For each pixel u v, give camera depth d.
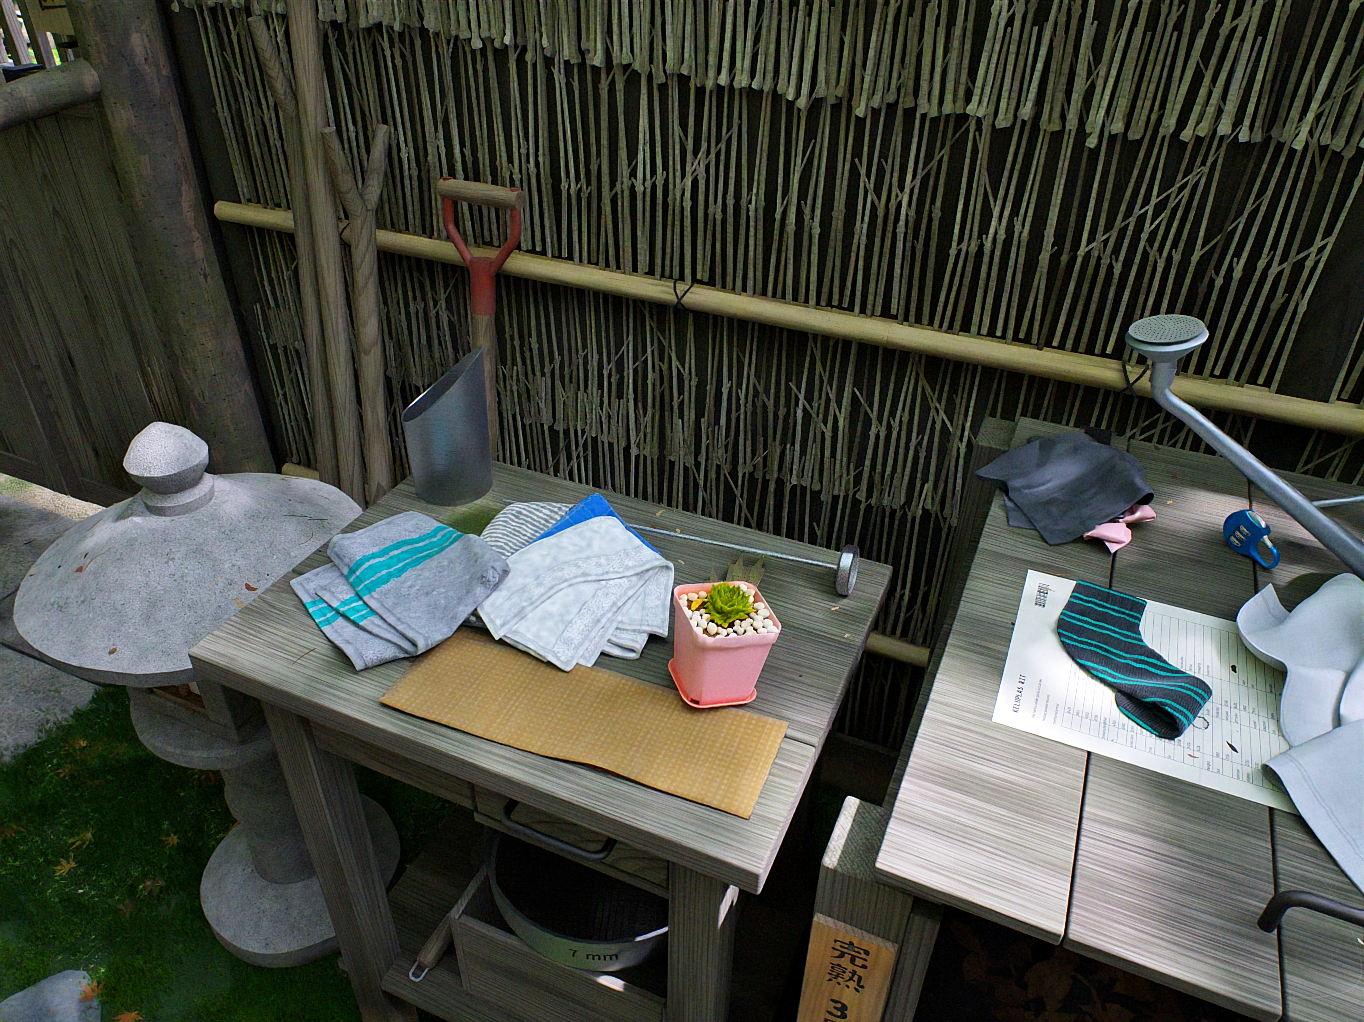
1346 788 0.689
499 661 0.918
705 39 1.229
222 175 1.662
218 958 1.473
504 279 1.546
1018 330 1.259
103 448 2.233
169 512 1.119
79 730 1.825
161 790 1.715
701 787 0.800
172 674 1.048
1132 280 1.166
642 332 1.496
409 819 1.681
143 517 1.121
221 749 1.215
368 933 1.187
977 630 0.850
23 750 1.798
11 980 1.440
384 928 1.220
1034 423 1.153
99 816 1.672
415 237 1.540
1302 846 0.672
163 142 1.308
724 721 0.860
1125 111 1.079
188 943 1.492
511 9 1.302
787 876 1.286
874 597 1.009
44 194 1.861
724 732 0.850
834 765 1.726
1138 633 0.844
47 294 2.019
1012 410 1.319
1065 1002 1.046
